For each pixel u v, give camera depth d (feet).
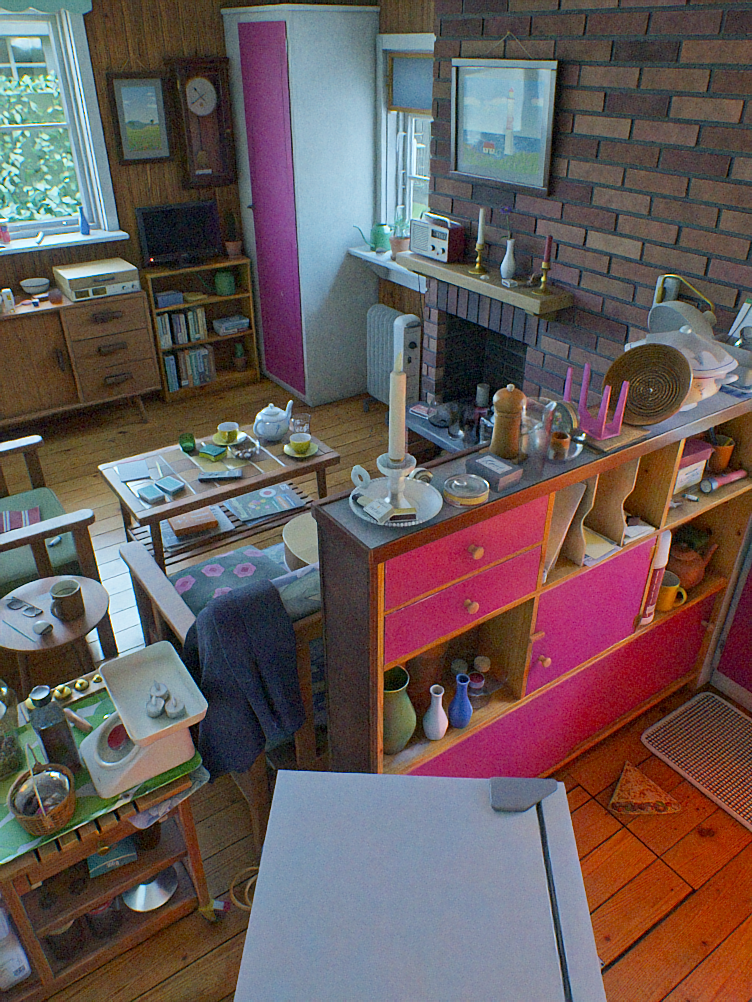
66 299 12.325
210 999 5.553
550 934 3.186
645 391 5.589
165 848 5.517
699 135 7.133
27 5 10.931
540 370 9.778
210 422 13.963
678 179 7.418
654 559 6.270
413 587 4.583
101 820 4.817
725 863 6.472
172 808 4.992
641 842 6.669
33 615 6.875
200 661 5.323
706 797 7.035
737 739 7.597
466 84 9.220
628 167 7.855
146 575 6.793
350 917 3.248
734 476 6.683
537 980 3.030
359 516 4.412
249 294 14.678
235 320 14.898
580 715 6.913
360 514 4.409
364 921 3.233
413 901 3.308
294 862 3.465
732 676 7.811
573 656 6.206
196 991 5.599
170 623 6.265
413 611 4.688
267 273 14.175
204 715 4.911
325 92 11.970
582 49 7.860
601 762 7.376
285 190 12.701
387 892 3.343
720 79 6.798
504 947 3.140
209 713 5.202
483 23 8.856
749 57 6.544
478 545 4.775
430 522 4.485
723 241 7.235
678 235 7.621
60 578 7.368
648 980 5.664
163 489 8.888
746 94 6.654
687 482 6.619
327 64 11.792
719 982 5.651
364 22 11.836
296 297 13.519
